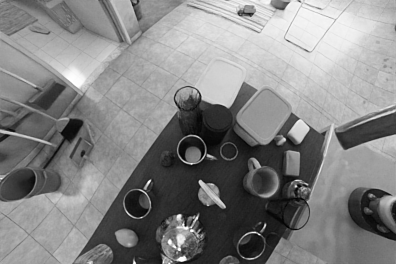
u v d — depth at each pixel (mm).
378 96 1557
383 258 452
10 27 1682
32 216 1128
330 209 491
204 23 1753
